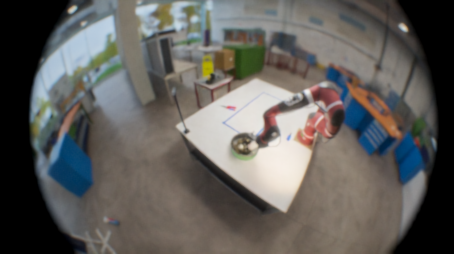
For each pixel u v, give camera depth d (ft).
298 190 4.434
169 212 3.566
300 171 2.827
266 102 5.148
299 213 3.635
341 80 14.058
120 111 8.254
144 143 5.983
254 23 28.765
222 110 4.624
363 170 4.468
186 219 3.482
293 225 3.281
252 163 3.051
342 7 9.890
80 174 2.208
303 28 21.356
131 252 1.500
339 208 3.301
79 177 2.100
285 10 20.668
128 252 1.414
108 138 5.840
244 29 18.059
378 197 2.580
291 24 22.649
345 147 6.045
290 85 12.264
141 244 2.066
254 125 4.084
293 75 15.071
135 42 5.458
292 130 3.958
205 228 3.309
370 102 5.814
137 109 8.431
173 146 6.036
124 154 5.199
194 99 9.388
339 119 1.438
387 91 11.654
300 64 21.603
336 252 1.569
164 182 4.522
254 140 2.710
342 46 17.044
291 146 3.456
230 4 27.749
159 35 5.091
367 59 13.303
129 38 4.856
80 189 1.989
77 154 2.622
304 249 2.326
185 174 4.957
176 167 5.163
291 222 3.396
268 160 3.116
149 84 8.423
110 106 8.983
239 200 4.254
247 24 30.263
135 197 3.640
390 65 7.771
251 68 12.548
